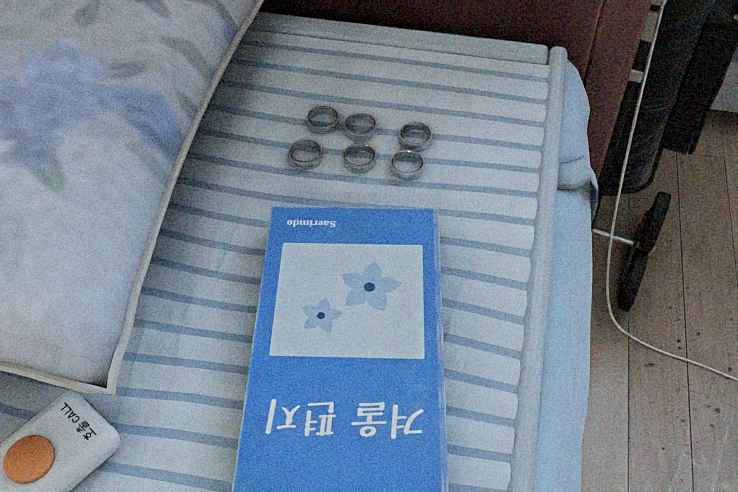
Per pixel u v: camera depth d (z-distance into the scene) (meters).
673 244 1.178
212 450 0.406
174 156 0.460
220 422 0.415
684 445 0.978
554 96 0.570
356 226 0.472
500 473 0.395
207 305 0.463
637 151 1.027
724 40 0.881
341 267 0.453
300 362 0.415
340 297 0.440
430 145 0.542
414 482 0.373
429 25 0.686
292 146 0.534
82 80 0.440
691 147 1.000
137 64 0.462
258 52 0.609
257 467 0.379
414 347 0.419
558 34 0.666
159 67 0.468
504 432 0.408
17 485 0.377
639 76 0.897
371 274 0.450
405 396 0.401
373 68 0.594
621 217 1.212
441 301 0.438
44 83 0.432
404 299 0.439
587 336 0.503
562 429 0.434
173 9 0.497
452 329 0.449
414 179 0.523
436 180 0.522
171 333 0.451
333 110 0.557
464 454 0.402
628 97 0.930
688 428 0.992
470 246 0.488
